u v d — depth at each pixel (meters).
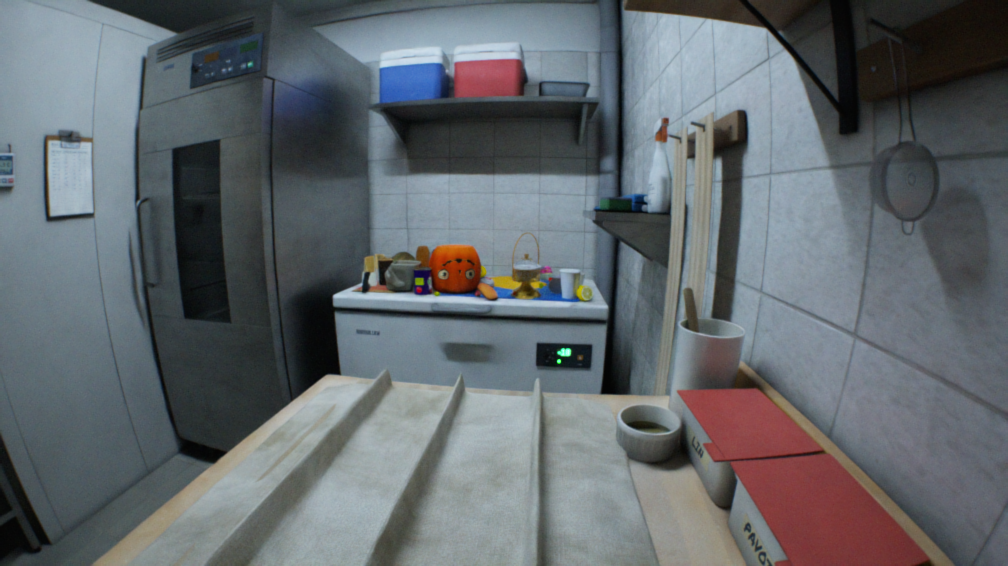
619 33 1.930
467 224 2.239
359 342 1.693
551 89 1.733
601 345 1.574
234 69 1.257
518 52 1.723
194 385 1.553
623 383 1.804
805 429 0.423
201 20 1.861
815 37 0.405
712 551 0.333
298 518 0.359
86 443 1.144
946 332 0.239
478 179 2.184
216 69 1.264
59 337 1.065
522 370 1.631
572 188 2.136
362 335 1.685
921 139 0.259
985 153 0.187
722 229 0.786
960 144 0.212
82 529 1.008
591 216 1.136
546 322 1.581
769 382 0.568
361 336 1.686
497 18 1.994
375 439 0.525
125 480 1.318
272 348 1.449
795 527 0.259
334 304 1.660
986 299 0.195
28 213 0.905
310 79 1.539
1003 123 0.163
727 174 0.752
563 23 1.962
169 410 1.655
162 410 1.609
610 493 0.428
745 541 0.314
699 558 0.327
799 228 0.500
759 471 0.343
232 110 1.280
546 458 0.494
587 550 0.338
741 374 0.624
